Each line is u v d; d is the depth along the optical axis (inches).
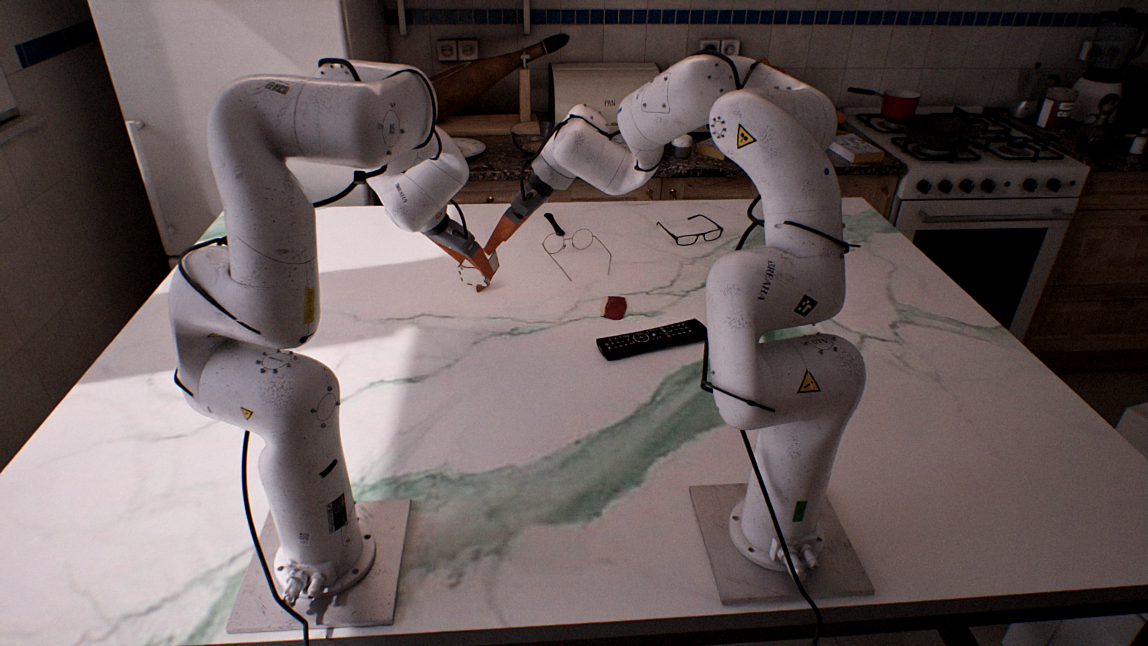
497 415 46.76
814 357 30.87
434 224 45.94
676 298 60.12
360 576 35.11
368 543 36.65
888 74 103.77
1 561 36.19
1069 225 92.73
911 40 101.46
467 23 95.60
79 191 80.78
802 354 30.89
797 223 30.02
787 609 34.52
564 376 50.52
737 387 30.23
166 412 46.54
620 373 50.91
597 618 33.99
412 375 50.38
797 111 31.74
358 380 49.80
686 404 47.99
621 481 41.78
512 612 34.21
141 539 37.59
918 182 86.06
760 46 100.29
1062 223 90.52
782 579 35.54
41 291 73.80
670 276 63.44
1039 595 35.61
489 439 44.76
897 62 102.95
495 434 45.17
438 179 41.01
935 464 43.29
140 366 50.84
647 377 50.54
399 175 42.36
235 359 30.06
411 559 36.79
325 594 34.18
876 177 87.05
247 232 26.51
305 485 31.31
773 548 35.81
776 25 98.97
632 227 72.25
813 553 36.46
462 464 42.82
